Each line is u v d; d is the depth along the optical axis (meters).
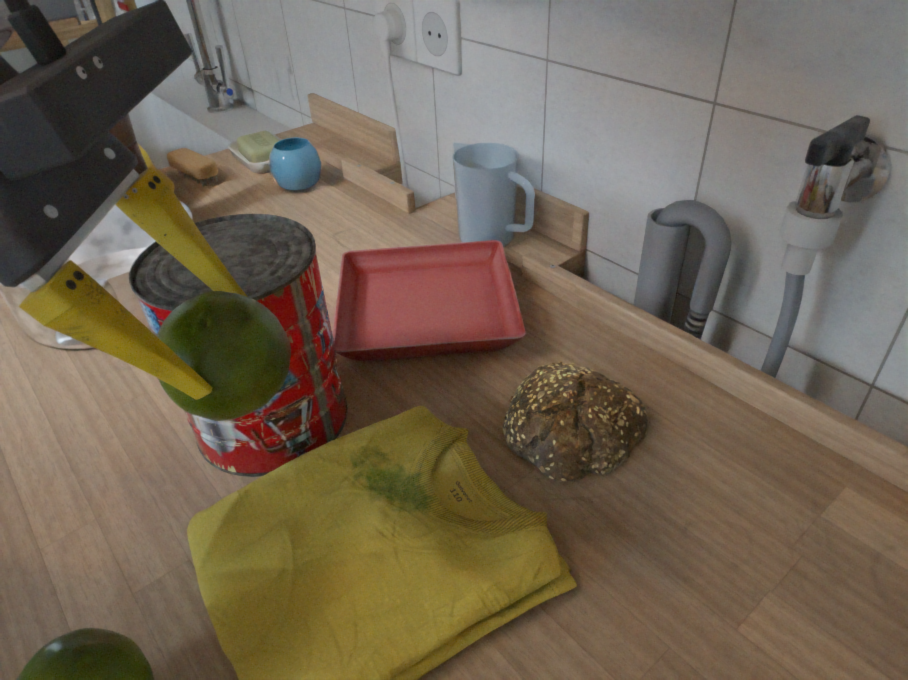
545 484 0.501
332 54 1.020
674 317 0.709
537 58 0.703
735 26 0.528
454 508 0.471
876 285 0.529
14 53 2.341
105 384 0.615
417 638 0.381
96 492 0.513
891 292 0.522
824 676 0.382
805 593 0.422
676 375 0.592
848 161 0.463
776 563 0.440
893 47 0.452
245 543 0.442
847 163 0.460
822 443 0.517
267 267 0.459
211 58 1.282
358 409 0.574
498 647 0.403
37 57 0.238
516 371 0.605
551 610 0.421
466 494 0.483
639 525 0.468
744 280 0.622
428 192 0.977
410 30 0.837
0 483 0.525
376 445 0.503
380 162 0.999
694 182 0.619
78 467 0.535
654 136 0.631
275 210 0.886
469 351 0.619
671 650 0.397
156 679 0.397
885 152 0.480
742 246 0.608
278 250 0.477
